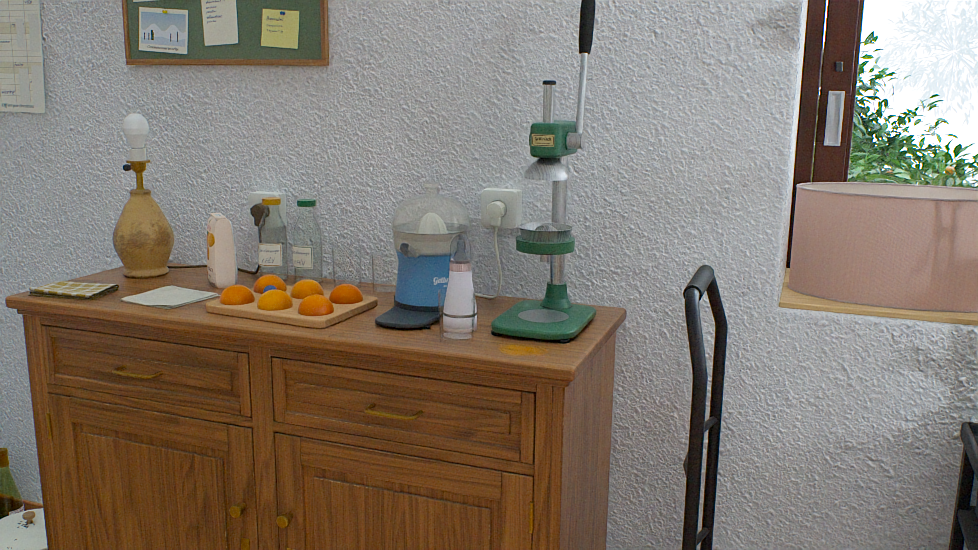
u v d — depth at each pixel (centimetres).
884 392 177.1
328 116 208.5
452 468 165.0
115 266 240.3
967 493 170.3
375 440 169.9
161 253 212.6
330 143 209.7
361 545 176.3
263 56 210.0
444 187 201.7
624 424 197.9
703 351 146.6
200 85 219.2
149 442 191.6
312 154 212.0
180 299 191.8
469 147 197.7
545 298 182.0
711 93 177.4
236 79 215.2
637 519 201.3
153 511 194.4
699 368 145.8
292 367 173.2
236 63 212.4
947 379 172.5
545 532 160.9
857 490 182.8
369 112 204.5
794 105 173.3
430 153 201.2
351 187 210.1
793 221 211.0
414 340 164.8
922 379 174.1
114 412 192.1
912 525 180.3
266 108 213.9
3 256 254.3
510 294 201.3
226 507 187.6
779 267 179.8
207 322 175.6
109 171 234.5
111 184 235.2
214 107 219.0
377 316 181.2
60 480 202.2
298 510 179.6
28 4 232.4
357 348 164.2
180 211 229.0
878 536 183.1
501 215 191.4
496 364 154.9
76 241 243.4
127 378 190.2
